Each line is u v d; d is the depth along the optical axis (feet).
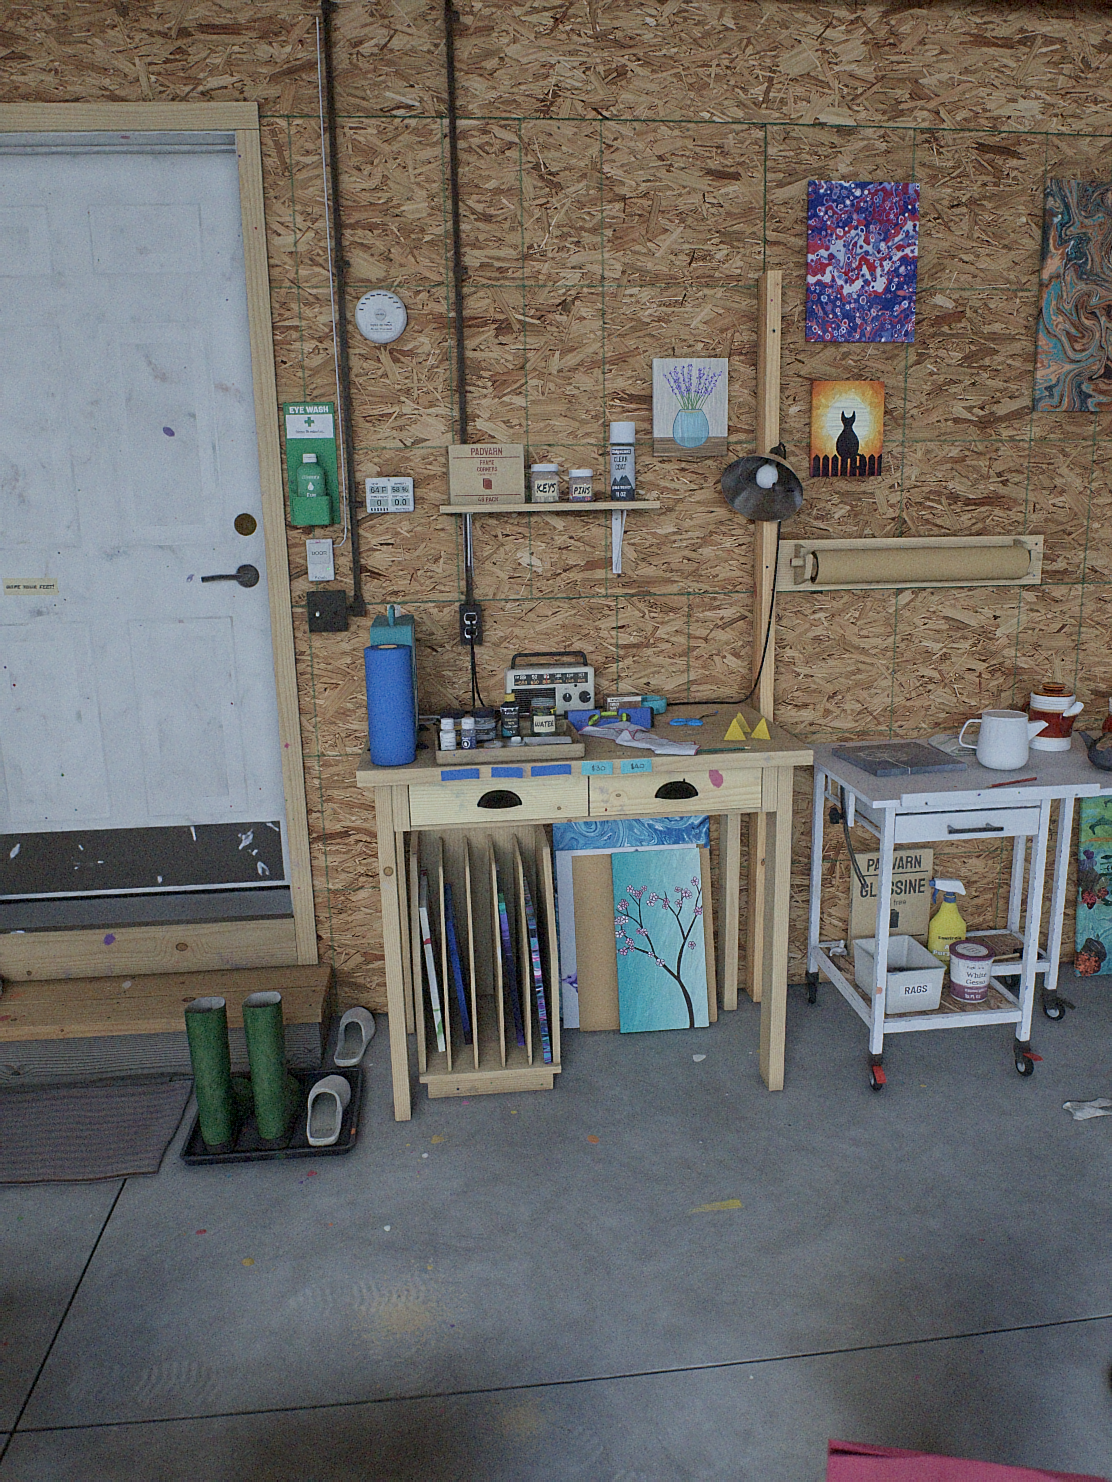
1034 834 8.541
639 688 9.912
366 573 9.410
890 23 8.899
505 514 9.435
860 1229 7.161
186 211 8.946
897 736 10.303
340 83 8.539
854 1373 5.964
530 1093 8.919
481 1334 6.323
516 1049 9.186
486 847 9.893
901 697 10.221
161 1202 7.574
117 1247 7.106
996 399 9.701
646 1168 7.885
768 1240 7.081
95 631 9.614
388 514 9.322
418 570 9.455
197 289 9.095
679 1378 5.967
